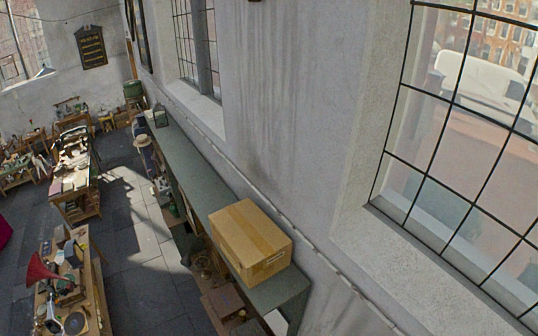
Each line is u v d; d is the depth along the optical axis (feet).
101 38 18.735
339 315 2.983
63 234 7.690
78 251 7.274
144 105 14.677
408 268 2.129
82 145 13.867
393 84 1.923
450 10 1.295
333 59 1.773
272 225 3.415
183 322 8.282
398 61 1.804
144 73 12.010
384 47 1.617
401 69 1.885
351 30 1.523
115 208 13.419
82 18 16.844
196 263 9.766
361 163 2.254
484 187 1.555
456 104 1.574
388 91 1.929
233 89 3.458
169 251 11.051
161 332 7.880
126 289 9.254
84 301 6.250
